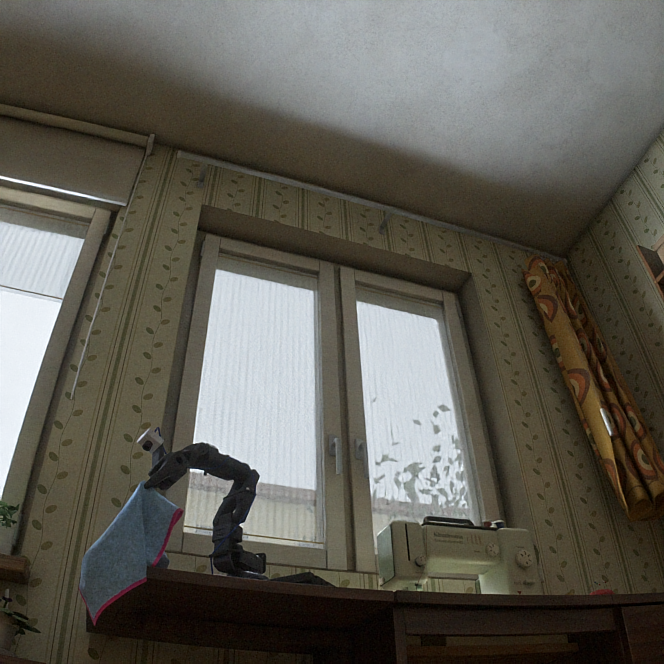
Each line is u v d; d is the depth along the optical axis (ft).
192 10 6.246
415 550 4.043
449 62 6.797
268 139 7.541
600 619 3.558
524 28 6.459
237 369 6.189
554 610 3.504
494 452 6.622
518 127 7.456
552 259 8.328
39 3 6.017
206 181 7.353
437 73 6.904
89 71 6.709
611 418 6.246
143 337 5.568
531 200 8.338
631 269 7.649
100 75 6.759
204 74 6.838
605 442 6.042
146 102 7.071
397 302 7.724
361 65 6.820
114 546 2.826
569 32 6.472
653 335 7.047
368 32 6.515
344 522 5.412
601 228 8.404
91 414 4.887
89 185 6.528
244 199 7.373
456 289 8.240
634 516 5.637
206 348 6.224
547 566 5.421
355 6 6.283
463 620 3.282
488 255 8.427
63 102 6.987
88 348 5.281
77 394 4.956
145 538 3.019
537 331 7.695
